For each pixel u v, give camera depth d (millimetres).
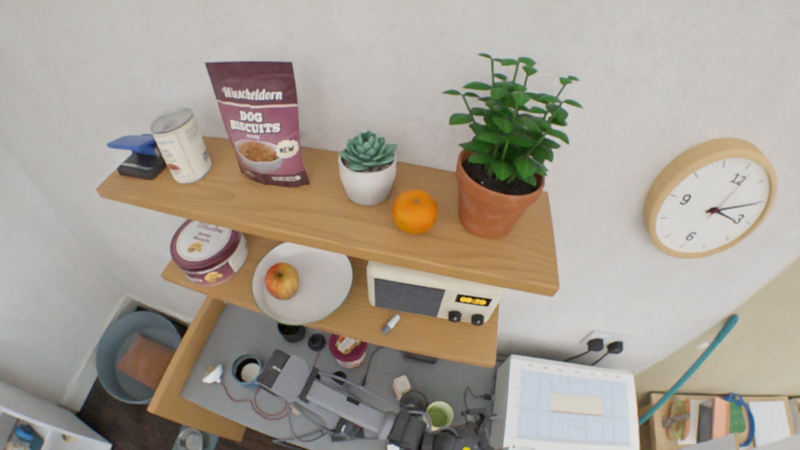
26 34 404
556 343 919
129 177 499
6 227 872
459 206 441
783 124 287
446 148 508
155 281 1364
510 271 410
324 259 753
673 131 375
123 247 1165
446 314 649
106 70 484
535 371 832
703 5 239
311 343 916
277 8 376
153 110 554
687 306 656
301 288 707
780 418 902
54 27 398
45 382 1101
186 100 524
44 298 1122
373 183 429
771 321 612
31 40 419
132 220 947
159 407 742
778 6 187
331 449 803
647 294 658
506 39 358
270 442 1431
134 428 1339
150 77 490
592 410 754
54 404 1144
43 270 1109
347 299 708
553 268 417
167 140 418
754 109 297
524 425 736
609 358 938
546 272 412
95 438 1103
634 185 464
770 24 209
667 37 287
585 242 587
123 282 1594
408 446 497
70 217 1117
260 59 442
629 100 367
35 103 584
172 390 805
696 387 1032
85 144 684
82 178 827
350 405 535
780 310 570
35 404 915
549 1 307
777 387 943
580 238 583
